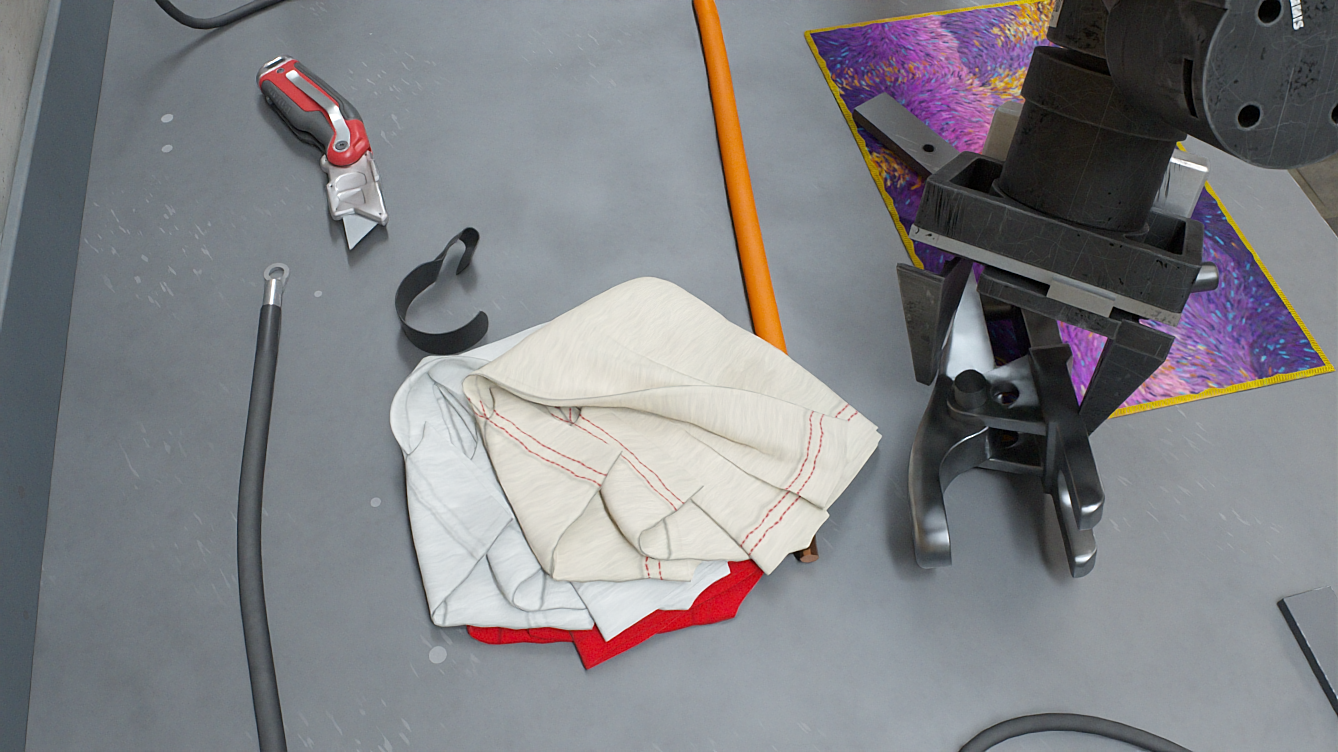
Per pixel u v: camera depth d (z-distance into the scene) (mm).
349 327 533
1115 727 410
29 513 456
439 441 464
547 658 437
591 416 466
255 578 447
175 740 417
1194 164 414
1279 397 506
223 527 471
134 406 507
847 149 602
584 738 418
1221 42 268
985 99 625
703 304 520
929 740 416
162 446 495
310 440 496
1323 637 431
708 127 613
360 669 434
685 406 464
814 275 550
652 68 643
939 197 381
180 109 627
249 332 532
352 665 435
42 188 530
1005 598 450
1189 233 387
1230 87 274
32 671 433
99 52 645
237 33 667
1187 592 450
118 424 502
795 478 459
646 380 474
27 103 556
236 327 534
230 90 636
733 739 417
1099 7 341
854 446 476
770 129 612
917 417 501
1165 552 461
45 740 416
